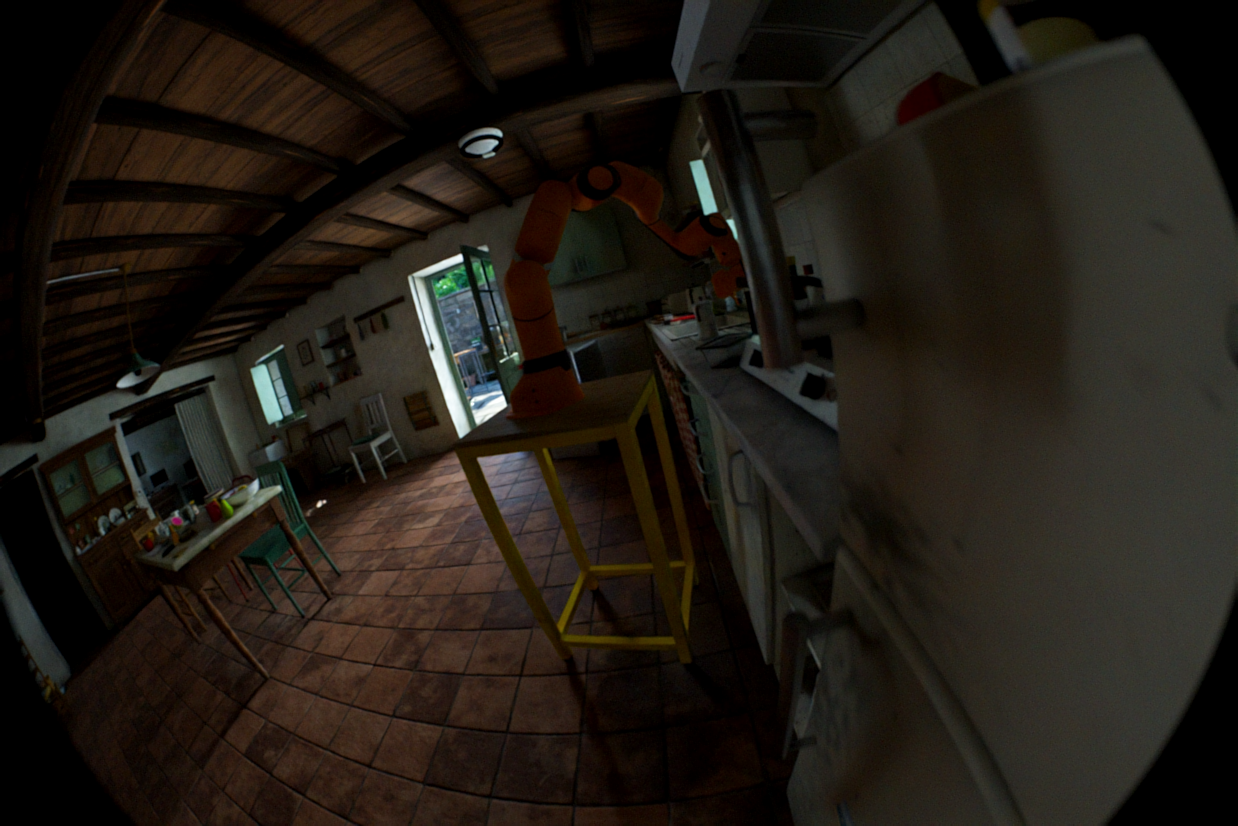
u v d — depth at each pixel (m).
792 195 1.159
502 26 0.936
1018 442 0.079
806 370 0.567
